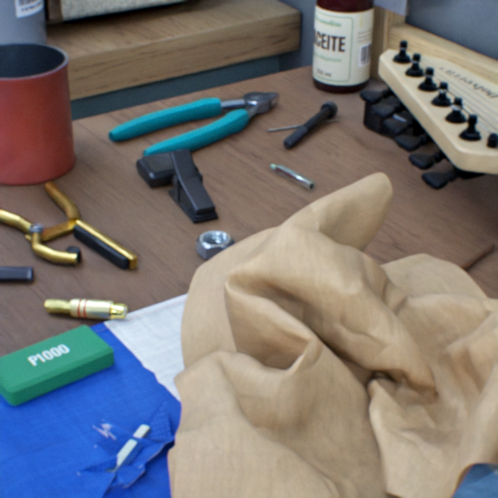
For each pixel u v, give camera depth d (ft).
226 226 2.259
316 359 1.559
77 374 1.766
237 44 3.262
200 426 1.464
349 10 2.785
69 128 2.447
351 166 2.520
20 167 2.392
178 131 2.686
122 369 1.809
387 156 2.570
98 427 1.645
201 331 1.838
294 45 3.391
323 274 1.589
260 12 3.325
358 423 1.642
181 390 1.596
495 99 2.270
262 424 1.561
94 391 1.756
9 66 2.501
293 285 1.613
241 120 2.671
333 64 2.866
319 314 1.642
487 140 2.064
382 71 2.466
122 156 2.555
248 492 1.428
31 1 2.870
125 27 3.186
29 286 2.044
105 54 3.016
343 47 2.836
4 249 2.165
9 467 1.584
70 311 1.937
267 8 3.362
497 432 1.422
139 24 3.211
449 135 2.114
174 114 2.696
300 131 2.627
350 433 1.629
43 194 2.378
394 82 2.392
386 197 1.776
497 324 1.579
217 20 3.252
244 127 2.712
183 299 2.002
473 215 2.313
